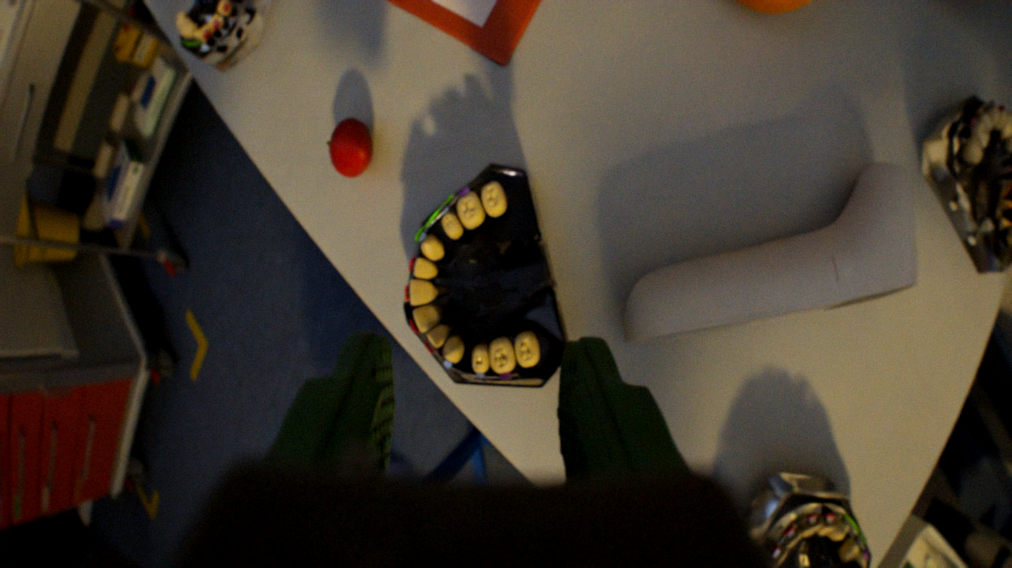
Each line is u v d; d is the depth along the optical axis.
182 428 1.365
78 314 1.014
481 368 0.164
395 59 0.215
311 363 1.232
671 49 0.186
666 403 0.182
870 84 0.163
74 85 0.995
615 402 0.086
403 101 0.213
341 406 0.081
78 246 0.906
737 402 0.175
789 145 0.173
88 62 1.011
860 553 0.129
